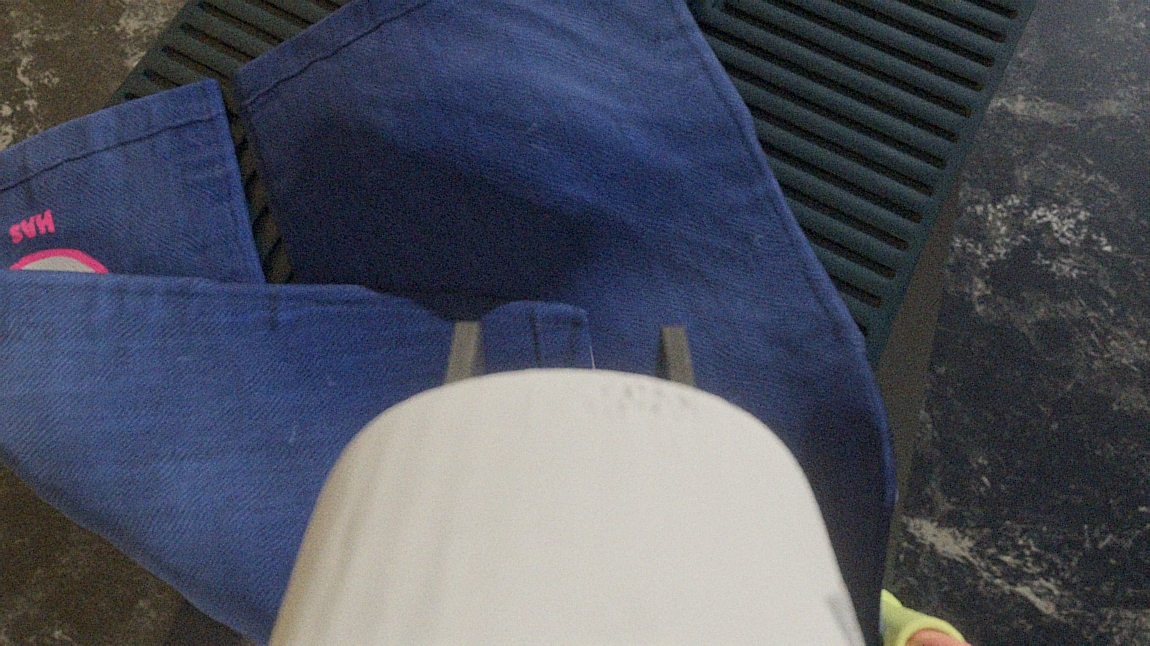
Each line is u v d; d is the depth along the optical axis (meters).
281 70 0.259
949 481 0.230
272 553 0.211
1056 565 0.222
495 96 0.225
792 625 0.073
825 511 0.202
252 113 0.260
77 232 0.253
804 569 0.082
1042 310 0.243
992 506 0.227
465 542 0.075
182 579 0.214
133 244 0.250
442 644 0.066
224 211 0.251
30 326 0.225
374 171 0.234
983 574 0.222
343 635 0.071
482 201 0.225
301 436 0.226
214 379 0.230
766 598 0.074
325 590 0.078
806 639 0.073
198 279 0.239
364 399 0.230
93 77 0.280
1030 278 0.246
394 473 0.086
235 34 0.275
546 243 0.228
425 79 0.232
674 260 0.234
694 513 0.079
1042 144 0.259
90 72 0.281
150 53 0.274
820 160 0.253
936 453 0.232
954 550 0.224
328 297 0.238
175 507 0.216
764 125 0.257
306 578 0.082
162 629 0.226
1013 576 0.222
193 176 0.255
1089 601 0.219
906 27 0.268
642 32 0.236
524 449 0.083
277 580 0.208
